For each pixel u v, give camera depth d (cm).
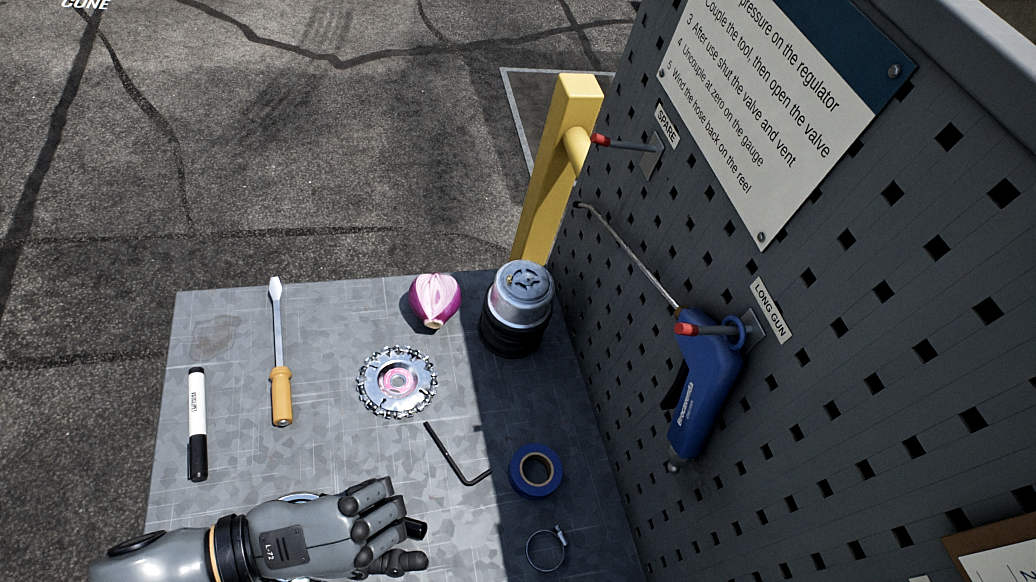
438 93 245.5
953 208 26.2
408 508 61.2
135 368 152.4
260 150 208.3
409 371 70.5
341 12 271.4
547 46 282.5
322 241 187.8
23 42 222.9
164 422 62.4
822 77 32.7
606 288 65.0
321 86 235.8
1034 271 23.2
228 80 228.8
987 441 25.5
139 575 42.9
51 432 139.3
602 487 66.0
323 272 180.6
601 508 64.6
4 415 139.8
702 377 43.2
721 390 42.5
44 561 123.3
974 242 25.4
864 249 31.1
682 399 46.2
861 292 31.5
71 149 194.2
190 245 178.5
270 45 247.1
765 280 39.1
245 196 194.2
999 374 24.8
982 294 25.3
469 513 61.9
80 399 145.2
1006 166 23.9
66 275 165.2
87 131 200.3
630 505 63.1
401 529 51.3
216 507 58.2
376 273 183.7
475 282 80.8
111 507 131.7
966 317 26.0
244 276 175.0
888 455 30.6
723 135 42.0
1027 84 22.5
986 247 24.9
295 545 46.7
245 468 60.9
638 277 57.2
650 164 52.7
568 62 276.9
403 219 199.5
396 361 70.3
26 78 211.2
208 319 70.7
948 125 26.2
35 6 237.5
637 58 53.8
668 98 49.2
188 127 209.5
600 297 66.8
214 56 236.5
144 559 43.4
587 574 60.1
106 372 150.4
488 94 250.8
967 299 25.9
